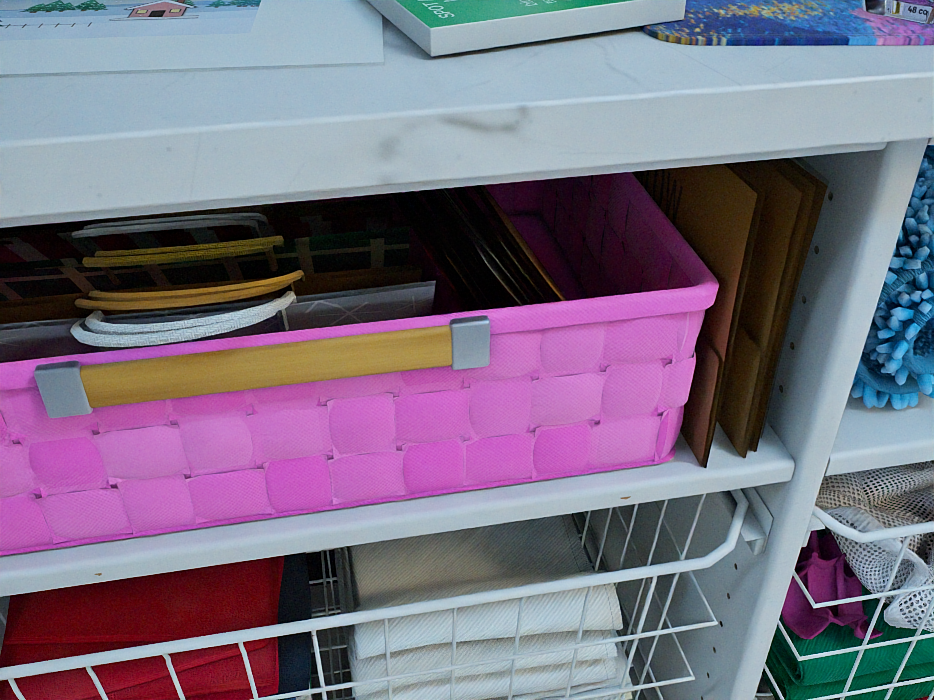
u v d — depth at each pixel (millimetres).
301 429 471
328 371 443
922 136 391
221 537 496
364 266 561
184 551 491
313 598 1331
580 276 695
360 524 505
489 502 517
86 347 458
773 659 774
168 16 437
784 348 541
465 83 366
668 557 778
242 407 456
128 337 389
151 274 525
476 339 448
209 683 624
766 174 476
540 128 355
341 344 436
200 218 504
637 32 419
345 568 786
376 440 485
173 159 335
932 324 544
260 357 431
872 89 373
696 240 509
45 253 555
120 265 459
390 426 481
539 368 478
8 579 477
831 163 471
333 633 1281
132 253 462
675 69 378
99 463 460
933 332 562
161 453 462
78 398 424
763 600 613
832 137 383
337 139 342
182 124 332
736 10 436
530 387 485
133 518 487
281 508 503
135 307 415
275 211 566
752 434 545
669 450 542
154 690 619
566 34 404
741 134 374
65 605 669
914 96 379
